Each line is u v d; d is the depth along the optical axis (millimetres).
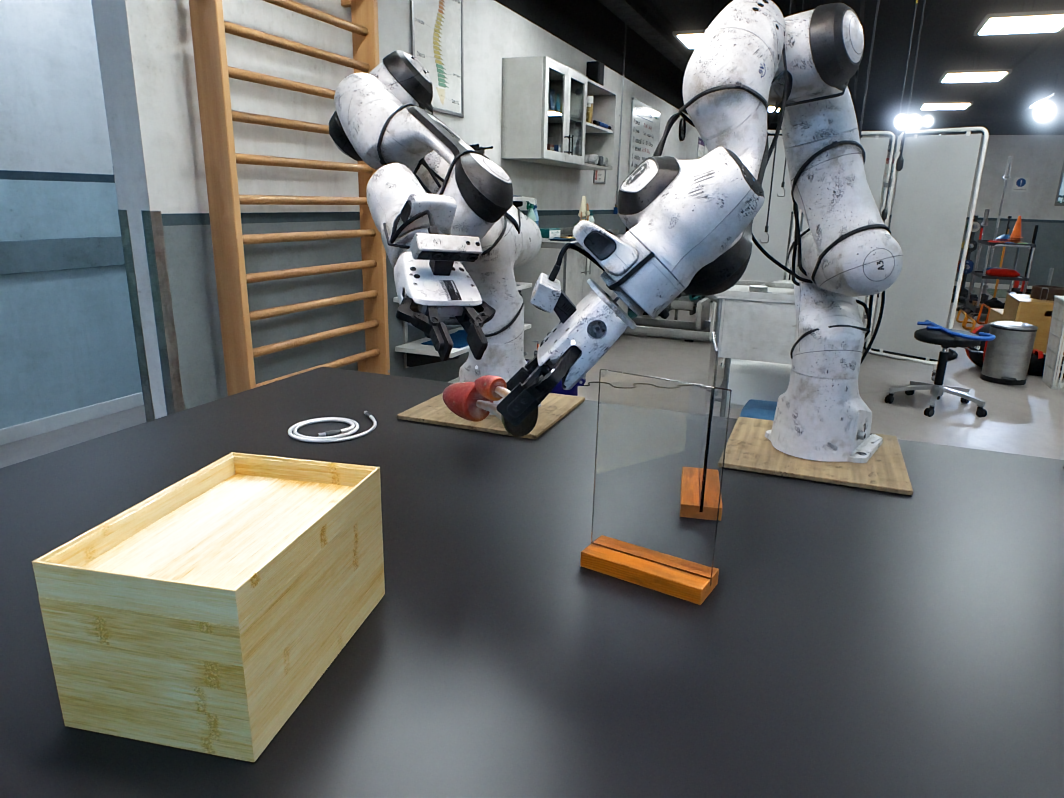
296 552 586
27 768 535
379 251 3306
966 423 4079
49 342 3490
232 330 2609
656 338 6396
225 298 2583
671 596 797
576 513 1003
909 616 769
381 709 610
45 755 548
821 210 1104
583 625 739
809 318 1193
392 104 1168
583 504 1034
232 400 1504
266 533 642
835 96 1029
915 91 10122
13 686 624
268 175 2818
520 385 778
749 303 2786
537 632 725
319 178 3092
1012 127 10800
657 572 808
